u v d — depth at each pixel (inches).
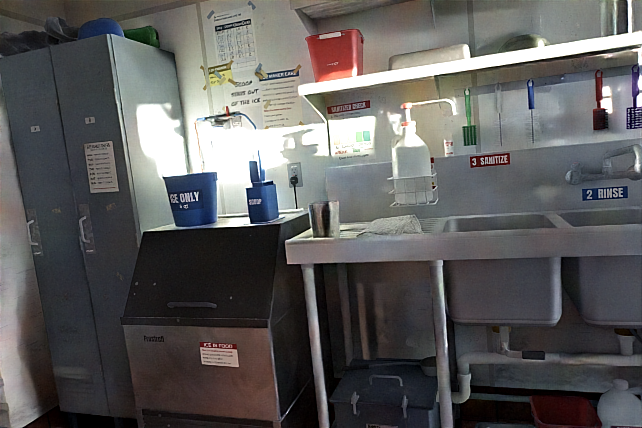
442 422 61.96
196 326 65.06
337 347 88.03
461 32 73.42
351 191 80.71
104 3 92.89
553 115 71.12
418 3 74.76
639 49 66.52
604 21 61.73
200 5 86.54
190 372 66.82
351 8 74.47
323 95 80.26
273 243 66.38
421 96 76.70
